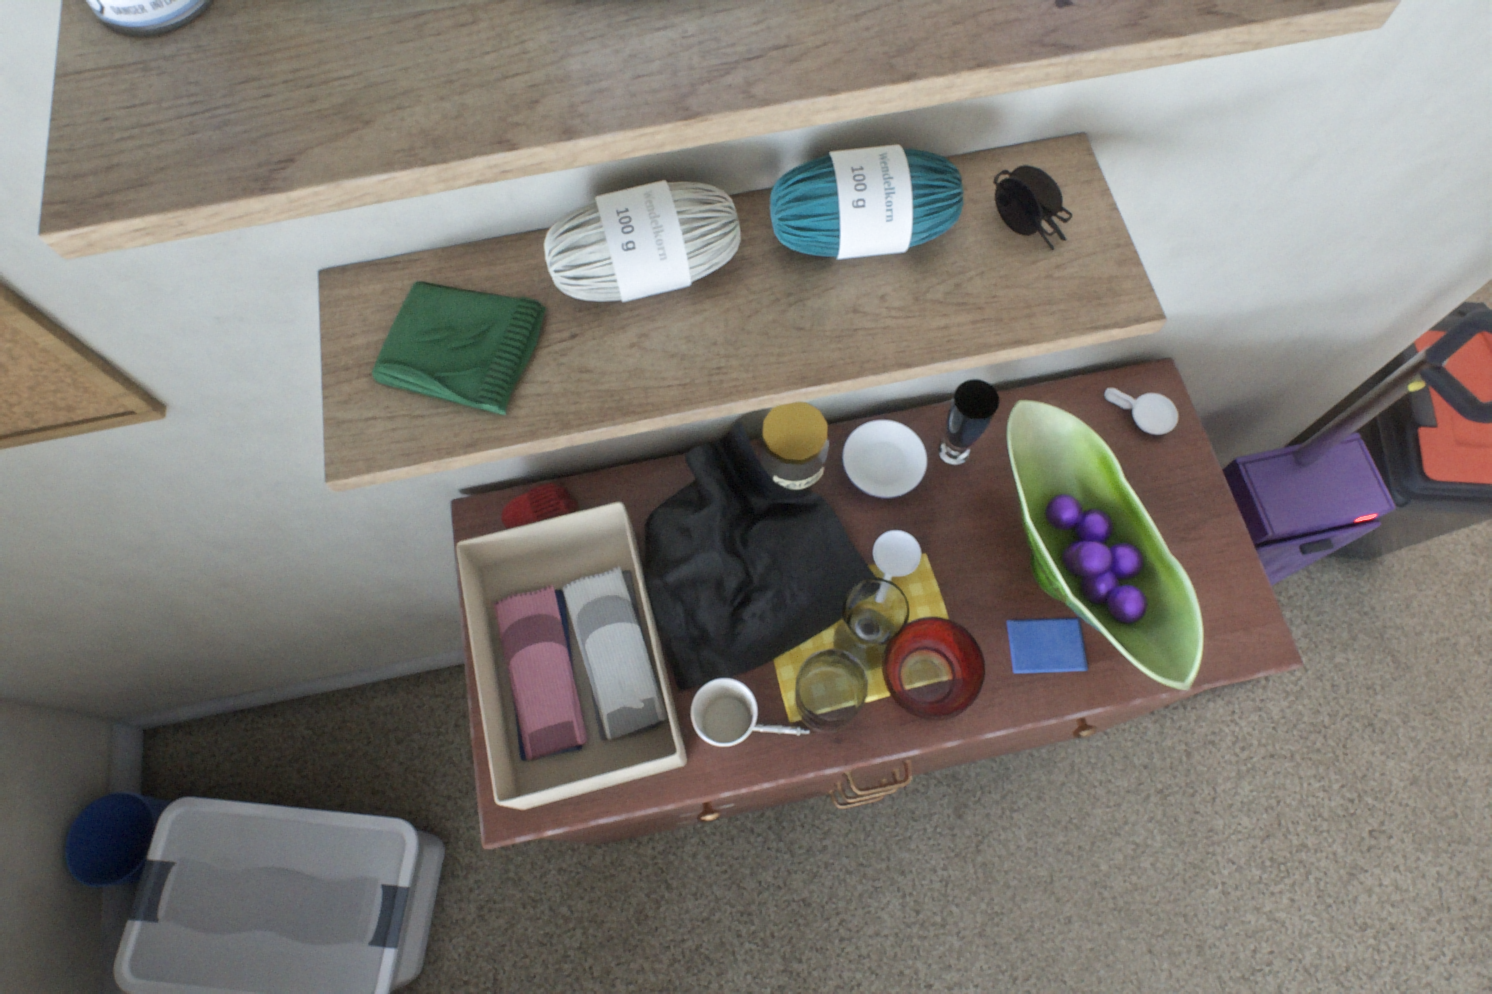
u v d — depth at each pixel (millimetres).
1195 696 1933
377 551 1349
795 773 1071
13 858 1544
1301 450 1419
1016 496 1195
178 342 824
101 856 1714
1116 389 1251
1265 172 936
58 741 1697
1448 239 1154
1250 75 797
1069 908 1786
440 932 1784
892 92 454
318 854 1608
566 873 1821
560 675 1087
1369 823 1836
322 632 1627
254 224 445
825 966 1754
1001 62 455
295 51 464
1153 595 1072
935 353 737
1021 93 759
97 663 1533
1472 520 1727
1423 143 948
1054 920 1779
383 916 1568
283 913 1577
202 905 1581
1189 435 1224
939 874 1812
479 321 740
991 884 1804
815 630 1129
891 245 733
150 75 460
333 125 446
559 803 1062
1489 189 1062
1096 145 841
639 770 1007
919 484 1203
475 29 468
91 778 1764
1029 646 1121
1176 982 1736
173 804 1634
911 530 1180
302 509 1175
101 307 762
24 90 572
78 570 1200
